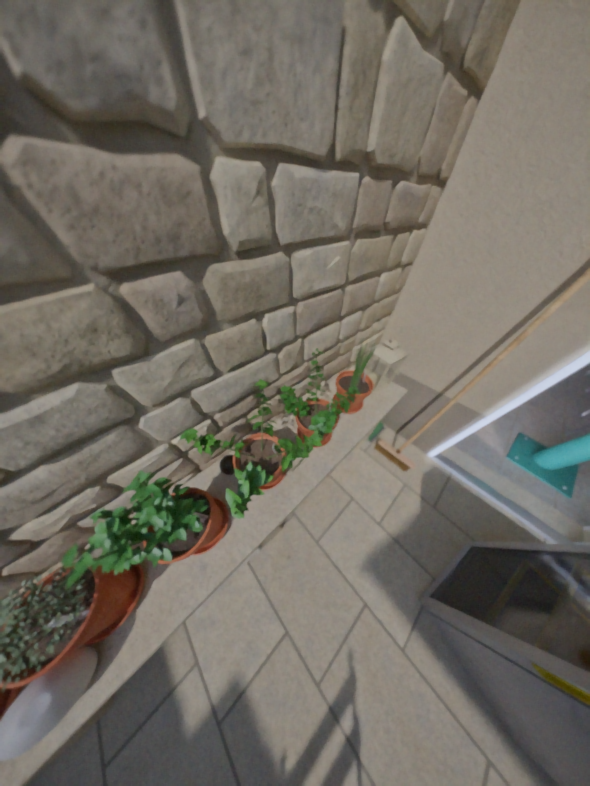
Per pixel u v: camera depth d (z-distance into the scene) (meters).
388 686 0.677
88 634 0.310
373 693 0.667
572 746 0.401
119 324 0.255
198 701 0.656
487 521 1.032
